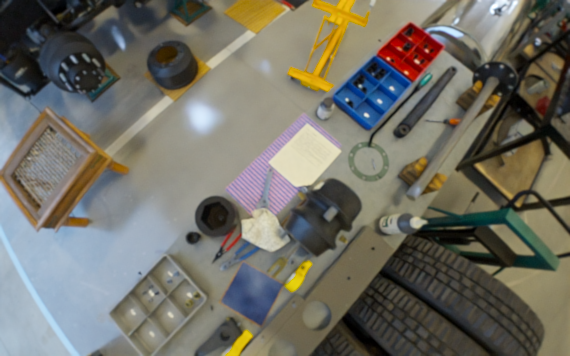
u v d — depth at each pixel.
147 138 1.980
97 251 1.743
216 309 0.862
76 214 1.805
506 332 0.739
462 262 0.907
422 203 0.982
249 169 0.995
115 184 1.876
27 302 1.607
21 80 1.425
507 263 1.150
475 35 1.168
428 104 1.032
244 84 2.130
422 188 0.864
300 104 2.095
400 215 0.800
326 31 2.309
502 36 1.247
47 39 1.445
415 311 0.883
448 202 1.920
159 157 1.942
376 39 2.307
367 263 0.871
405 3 2.460
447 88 1.127
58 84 1.486
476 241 1.327
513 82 0.958
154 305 0.853
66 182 1.425
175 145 1.971
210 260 0.904
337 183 0.755
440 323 0.821
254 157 1.965
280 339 0.800
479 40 1.167
